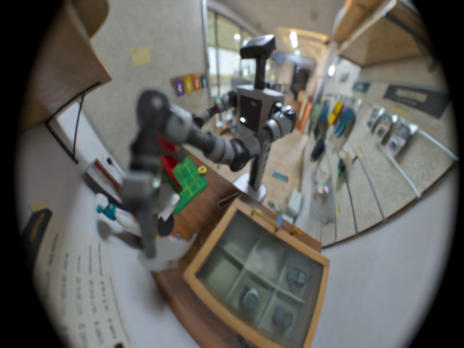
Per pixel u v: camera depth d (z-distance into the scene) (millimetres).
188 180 473
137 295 104
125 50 186
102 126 243
